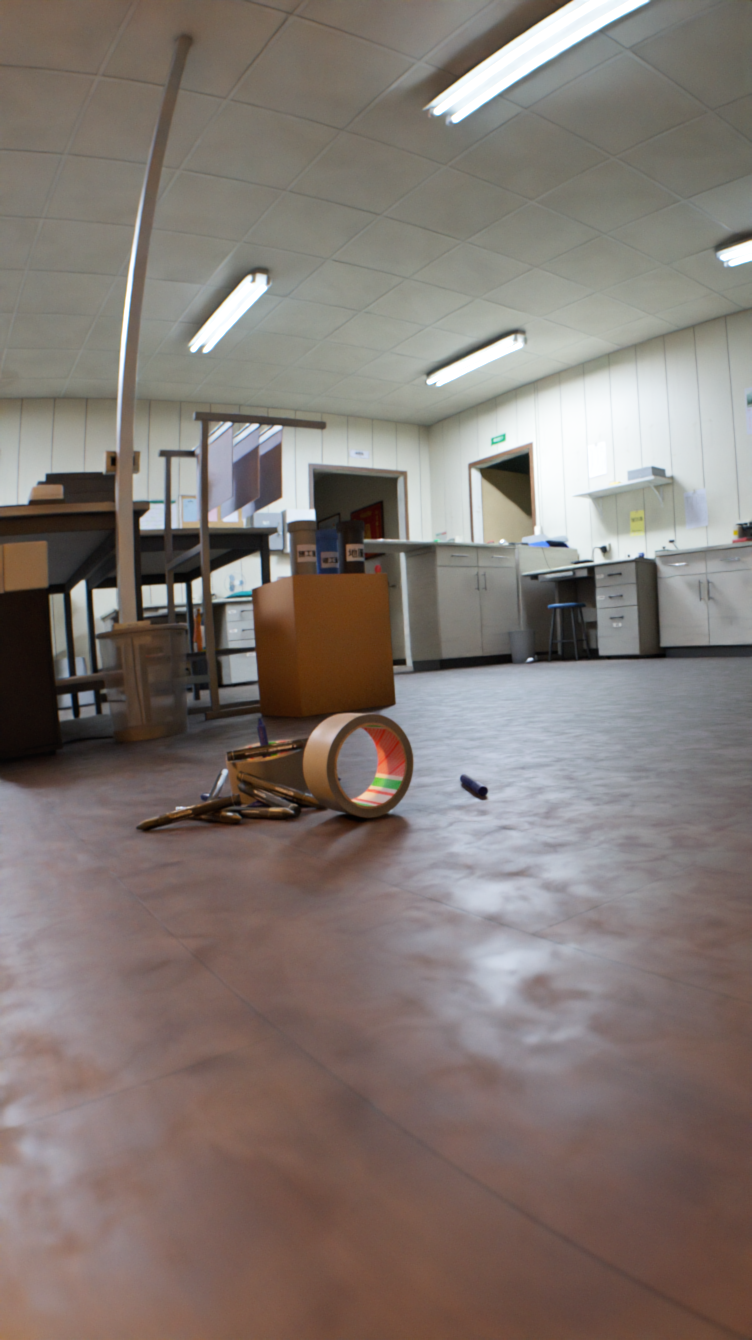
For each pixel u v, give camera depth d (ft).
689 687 7.361
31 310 10.522
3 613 4.502
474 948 1.270
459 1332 0.480
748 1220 0.601
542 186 10.447
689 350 17.540
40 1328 0.397
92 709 13.687
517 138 8.915
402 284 13.736
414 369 19.136
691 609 17.189
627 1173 0.682
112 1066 0.838
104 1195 0.587
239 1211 0.600
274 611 6.642
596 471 20.328
